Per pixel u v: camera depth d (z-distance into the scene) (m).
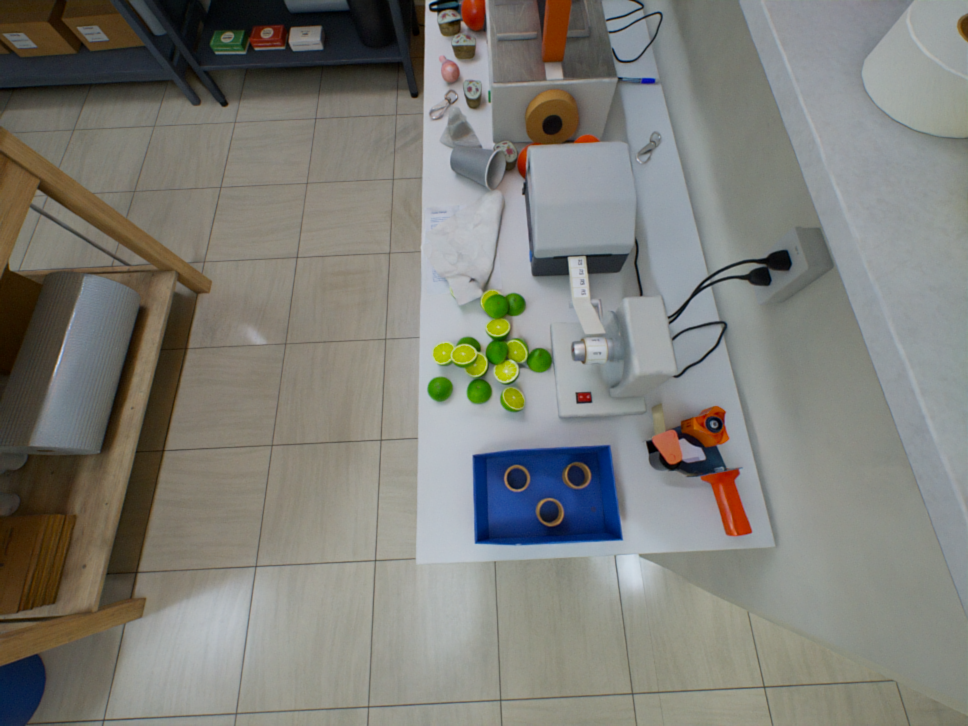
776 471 0.715
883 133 0.274
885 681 1.341
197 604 1.441
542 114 0.897
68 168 2.103
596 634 1.395
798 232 0.590
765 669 1.356
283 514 1.536
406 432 1.631
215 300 1.839
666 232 0.922
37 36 2.007
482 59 1.114
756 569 0.786
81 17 1.960
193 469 1.595
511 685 1.351
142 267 1.689
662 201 0.951
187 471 1.593
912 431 0.219
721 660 1.365
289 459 1.602
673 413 0.787
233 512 1.541
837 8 0.315
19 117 2.226
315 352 1.749
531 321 0.854
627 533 0.718
